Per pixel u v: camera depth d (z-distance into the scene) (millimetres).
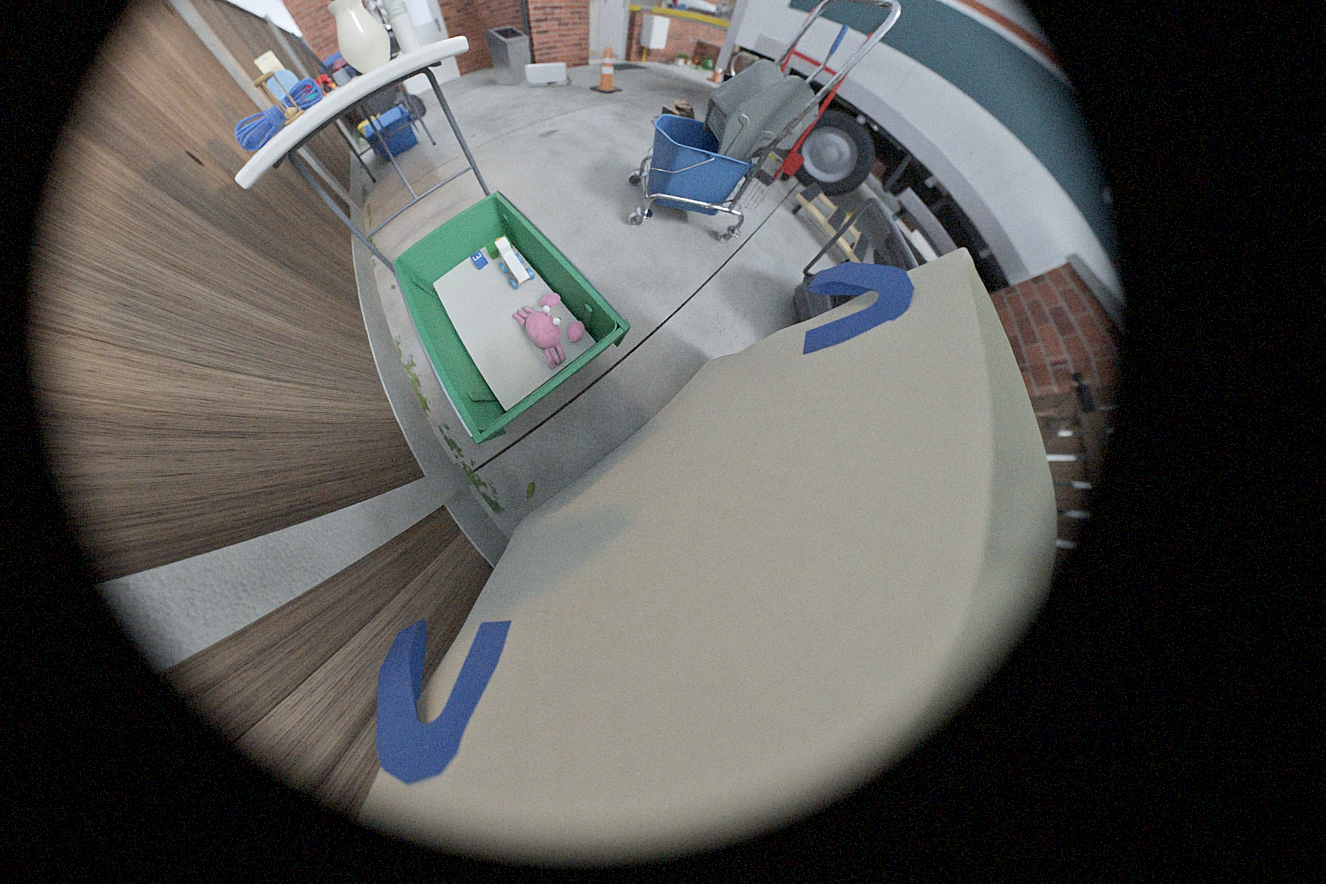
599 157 1158
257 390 183
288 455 186
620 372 734
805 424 145
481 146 1271
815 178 1054
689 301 819
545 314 582
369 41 202
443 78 2313
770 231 965
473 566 355
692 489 195
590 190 1042
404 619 143
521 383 584
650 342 767
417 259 608
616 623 91
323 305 470
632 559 153
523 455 644
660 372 730
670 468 265
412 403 658
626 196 1024
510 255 618
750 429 210
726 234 880
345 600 106
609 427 673
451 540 377
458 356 565
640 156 1168
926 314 80
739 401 289
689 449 276
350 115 1759
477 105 1651
